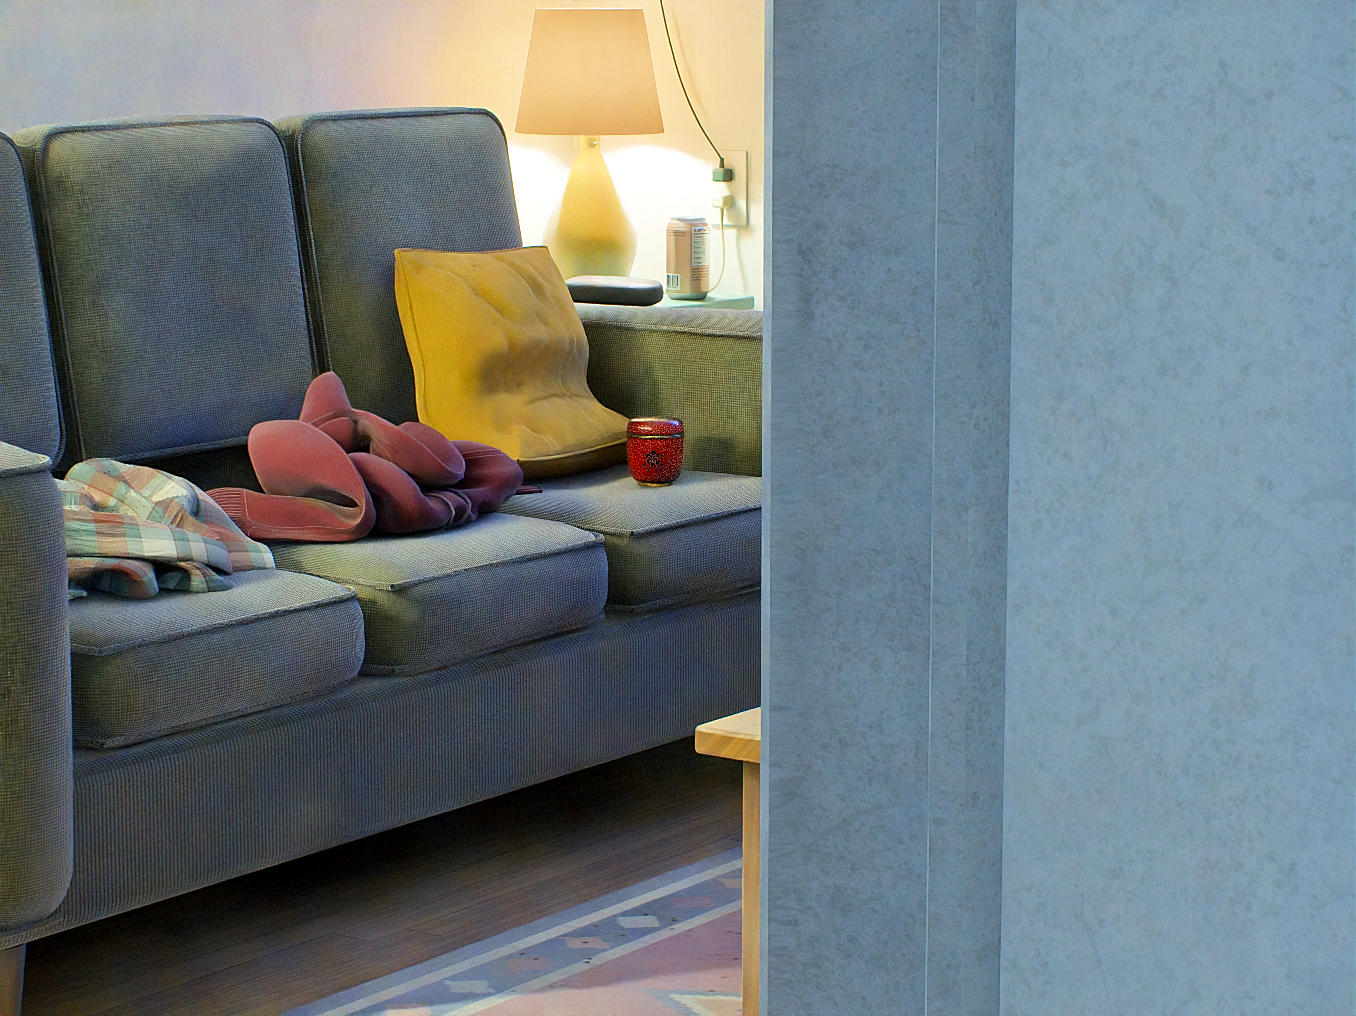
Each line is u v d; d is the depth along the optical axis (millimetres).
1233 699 866
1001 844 914
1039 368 888
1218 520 863
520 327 4306
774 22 908
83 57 4300
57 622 3186
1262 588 858
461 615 3718
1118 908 895
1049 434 889
